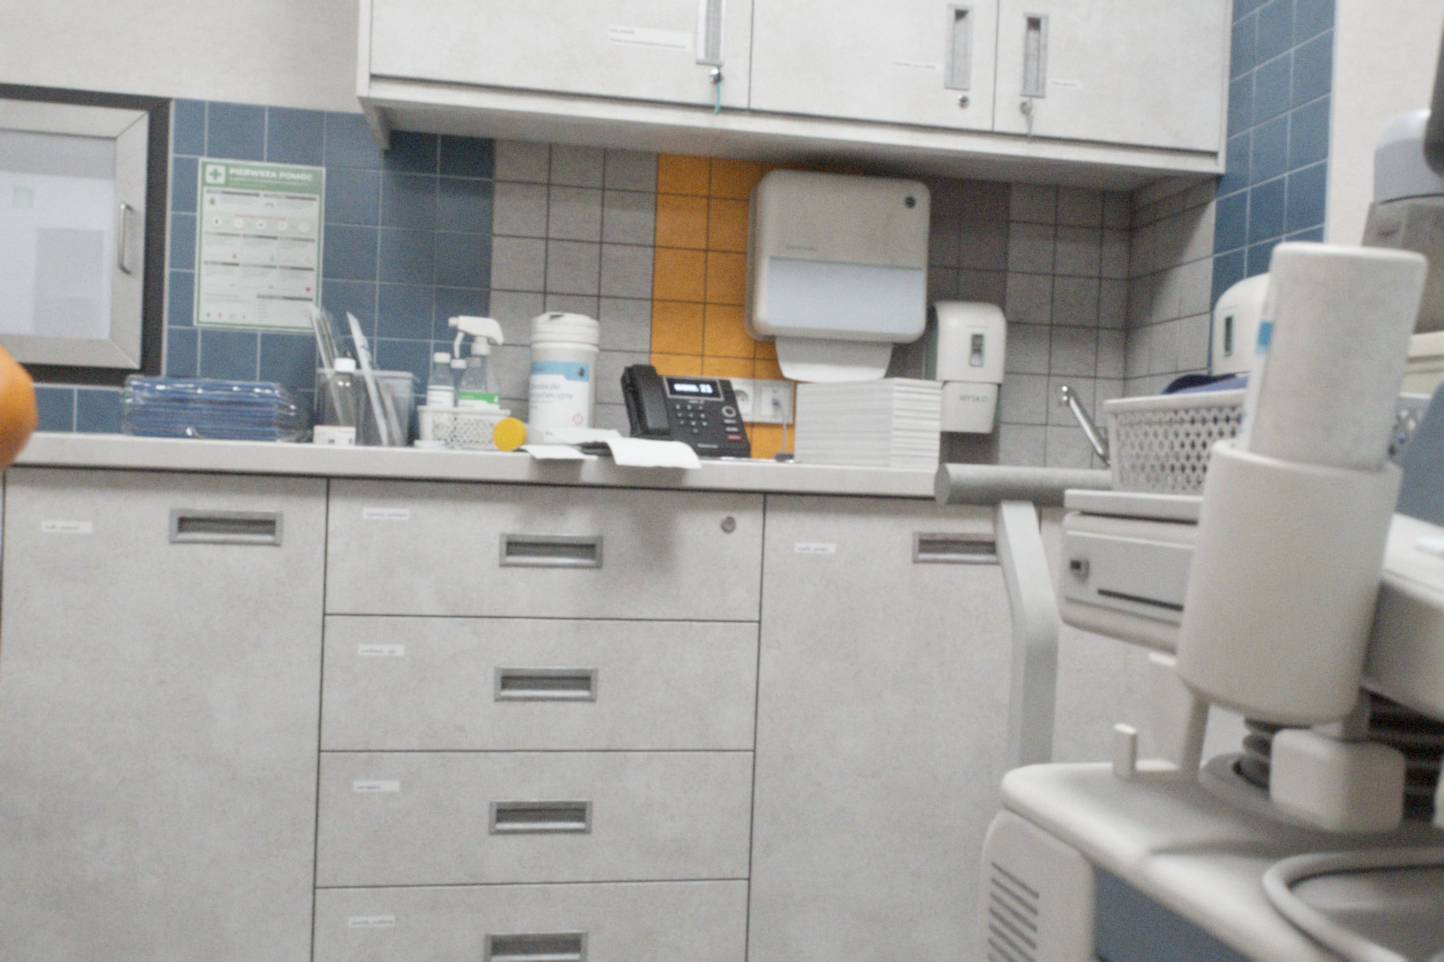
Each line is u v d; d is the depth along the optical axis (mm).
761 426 2293
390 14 1849
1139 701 1819
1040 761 932
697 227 2263
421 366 2182
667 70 1924
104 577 1564
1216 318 1917
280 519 1597
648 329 2251
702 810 1707
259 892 1606
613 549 1677
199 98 2106
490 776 1655
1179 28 2075
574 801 1674
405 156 2168
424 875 1643
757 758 1719
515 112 1900
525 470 1634
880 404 1762
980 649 1774
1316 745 563
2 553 1548
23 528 1546
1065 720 1799
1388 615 496
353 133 2152
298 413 2147
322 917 1621
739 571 1709
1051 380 2392
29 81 2066
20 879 1555
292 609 1605
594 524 1672
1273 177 1964
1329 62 1835
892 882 1758
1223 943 608
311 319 1998
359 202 2157
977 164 2241
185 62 2109
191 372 2114
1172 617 698
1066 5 2038
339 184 2150
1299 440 478
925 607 1757
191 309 2112
